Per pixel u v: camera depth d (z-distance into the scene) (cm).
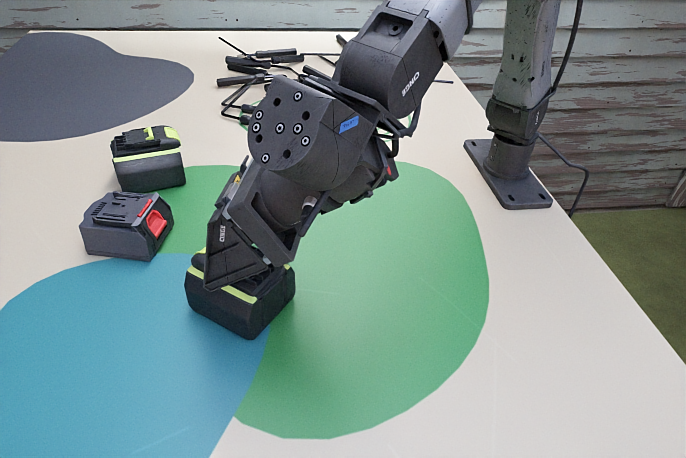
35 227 60.8
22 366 45.4
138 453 39.7
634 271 168.5
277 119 32.7
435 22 36.3
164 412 42.5
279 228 43.0
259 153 33.0
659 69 157.8
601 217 192.3
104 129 80.8
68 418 41.7
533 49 56.1
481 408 44.2
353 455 40.3
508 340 50.4
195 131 81.7
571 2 139.8
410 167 75.9
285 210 41.2
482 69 149.0
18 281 53.7
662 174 188.5
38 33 114.9
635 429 43.3
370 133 35.7
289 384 45.2
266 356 47.5
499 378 46.8
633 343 50.8
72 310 50.8
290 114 32.2
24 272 54.7
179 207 65.3
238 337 49.1
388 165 41.0
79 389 43.9
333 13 131.9
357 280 56.2
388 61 36.2
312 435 41.5
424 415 43.4
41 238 59.3
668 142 178.0
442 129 86.3
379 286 55.6
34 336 48.1
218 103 90.3
